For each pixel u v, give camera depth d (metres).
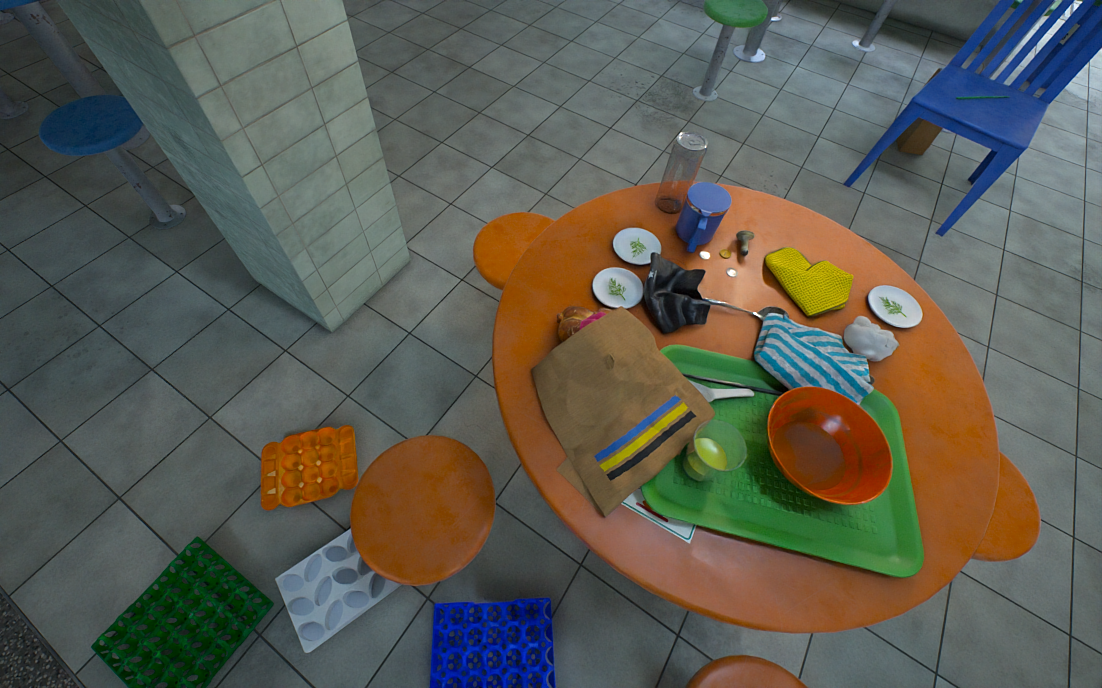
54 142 1.560
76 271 1.835
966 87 2.007
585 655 1.251
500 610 1.297
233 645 1.229
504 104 2.537
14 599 1.261
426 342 1.736
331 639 1.245
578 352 0.761
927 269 2.038
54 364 1.625
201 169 1.283
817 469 0.754
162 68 0.976
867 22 3.219
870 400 0.834
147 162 2.177
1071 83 2.912
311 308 1.658
